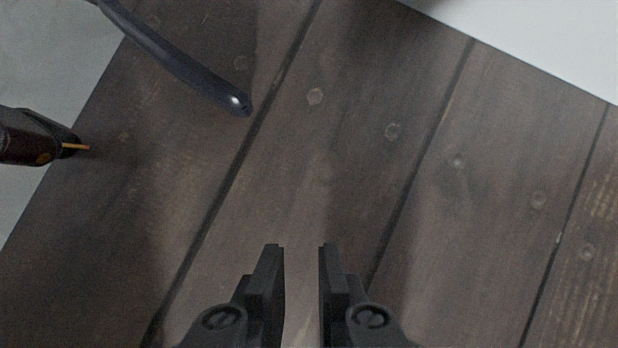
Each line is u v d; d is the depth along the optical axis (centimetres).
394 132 25.3
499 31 24.5
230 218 24.0
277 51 25.4
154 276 23.3
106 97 24.4
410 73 25.8
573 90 26.4
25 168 23.5
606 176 25.8
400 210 24.7
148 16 25.1
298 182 24.5
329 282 7.8
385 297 24.0
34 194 23.4
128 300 23.1
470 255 24.7
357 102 25.3
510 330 24.3
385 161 25.0
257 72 25.2
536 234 25.1
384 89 25.6
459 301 24.3
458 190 25.1
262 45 25.4
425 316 24.0
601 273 25.1
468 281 24.5
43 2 24.8
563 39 22.6
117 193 23.7
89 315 22.8
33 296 22.8
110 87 24.4
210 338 6.0
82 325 22.7
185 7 25.4
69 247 23.2
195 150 24.3
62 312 22.8
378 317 6.7
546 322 24.5
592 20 20.3
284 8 25.8
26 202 23.3
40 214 23.3
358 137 25.1
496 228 25.0
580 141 26.0
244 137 24.6
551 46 23.7
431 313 24.1
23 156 17.0
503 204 25.2
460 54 26.2
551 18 21.4
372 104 25.4
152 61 24.8
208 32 25.3
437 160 25.2
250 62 25.2
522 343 24.2
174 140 24.3
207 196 24.0
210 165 24.3
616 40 20.8
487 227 24.9
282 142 24.7
